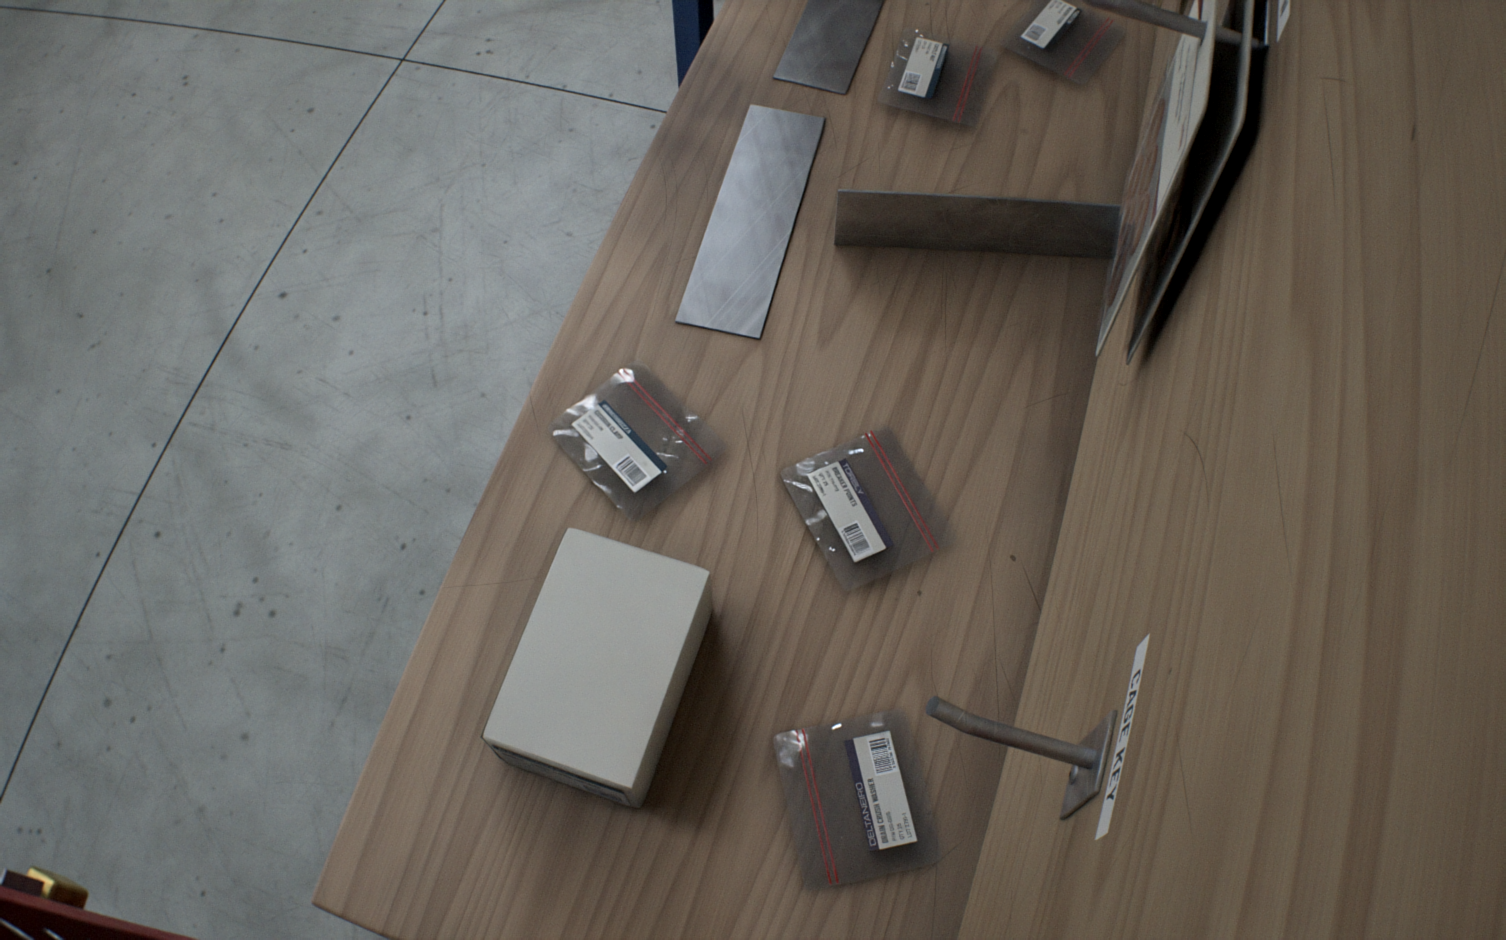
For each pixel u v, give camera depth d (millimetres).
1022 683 630
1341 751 154
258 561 1783
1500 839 103
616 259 750
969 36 844
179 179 2136
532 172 2125
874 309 734
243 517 1817
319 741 1659
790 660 635
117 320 1988
